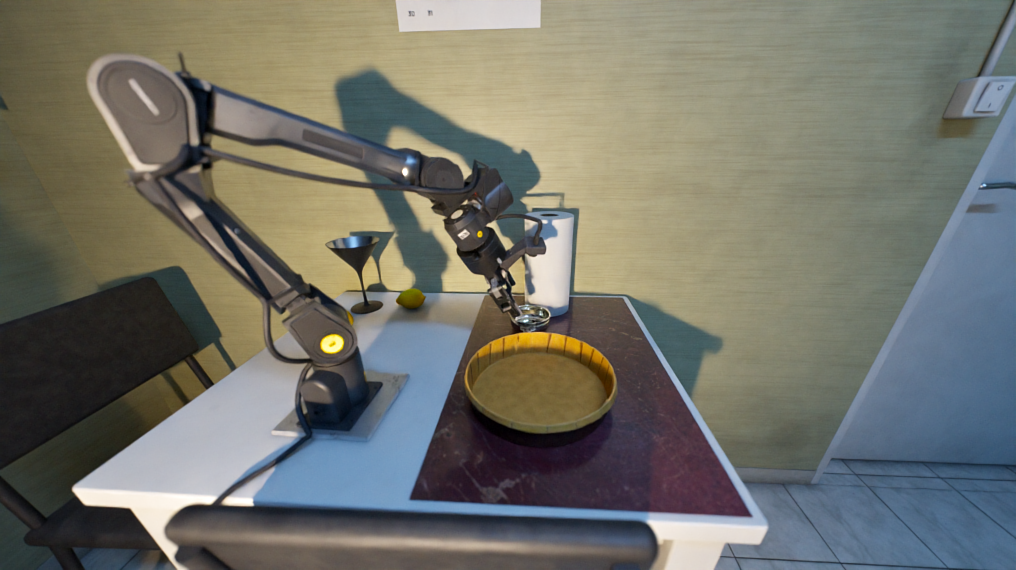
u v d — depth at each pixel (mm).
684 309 906
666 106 711
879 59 656
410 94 730
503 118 739
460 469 396
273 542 262
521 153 767
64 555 635
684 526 338
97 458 987
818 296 868
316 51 707
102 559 950
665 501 358
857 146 721
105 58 252
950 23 627
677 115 717
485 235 517
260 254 364
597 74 695
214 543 265
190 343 884
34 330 617
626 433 445
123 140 270
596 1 645
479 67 702
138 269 954
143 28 707
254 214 865
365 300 812
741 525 336
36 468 864
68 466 924
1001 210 856
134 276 964
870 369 952
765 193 772
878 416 1150
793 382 983
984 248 898
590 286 894
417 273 908
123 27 708
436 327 726
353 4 669
